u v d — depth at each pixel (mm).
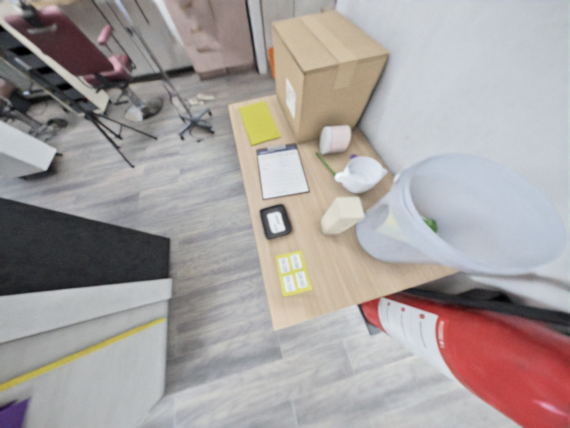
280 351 895
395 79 351
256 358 888
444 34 253
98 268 711
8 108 1644
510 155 221
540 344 179
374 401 790
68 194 1474
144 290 870
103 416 595
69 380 538
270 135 510
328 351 883
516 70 198
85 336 606
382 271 323
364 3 375
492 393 194
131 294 795
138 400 722
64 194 1477
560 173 187
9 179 1602
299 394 816
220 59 2032
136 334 790
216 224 1255
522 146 209
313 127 442
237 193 1370
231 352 906
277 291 319
